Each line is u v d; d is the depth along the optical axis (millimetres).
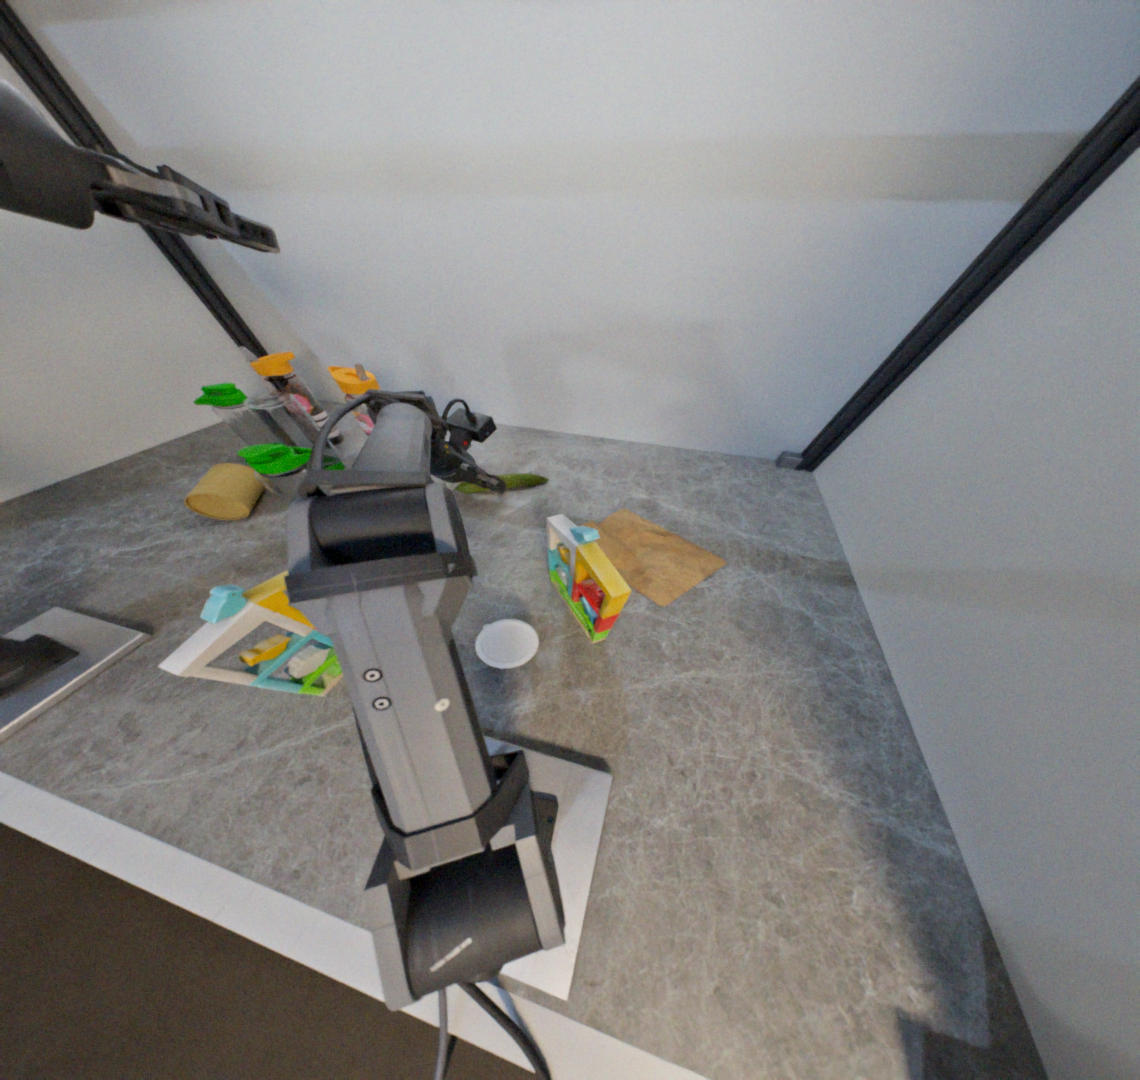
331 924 250
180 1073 616
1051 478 312
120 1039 640
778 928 252
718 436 765
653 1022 221
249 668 285
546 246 544
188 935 735
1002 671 299
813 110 378
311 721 350
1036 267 396
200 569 499
